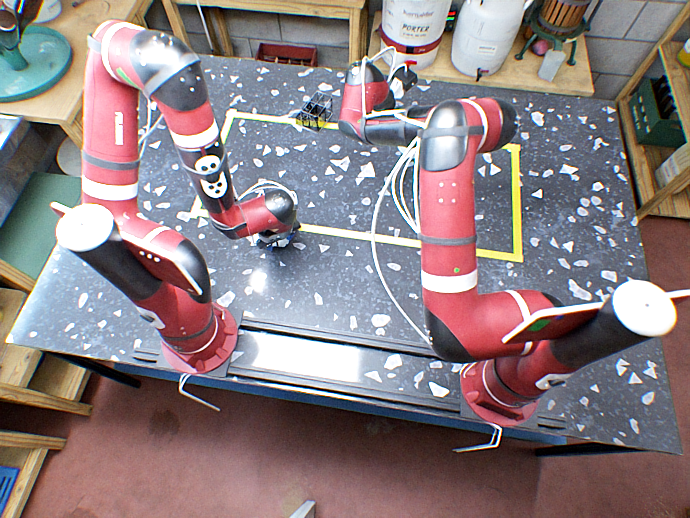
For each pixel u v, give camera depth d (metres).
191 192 1.452
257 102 1.648
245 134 1.572
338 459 1.810
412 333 1.227
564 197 1.448
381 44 2.189
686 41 2.343
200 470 1.789
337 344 1.212
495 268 1.324
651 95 2.396
